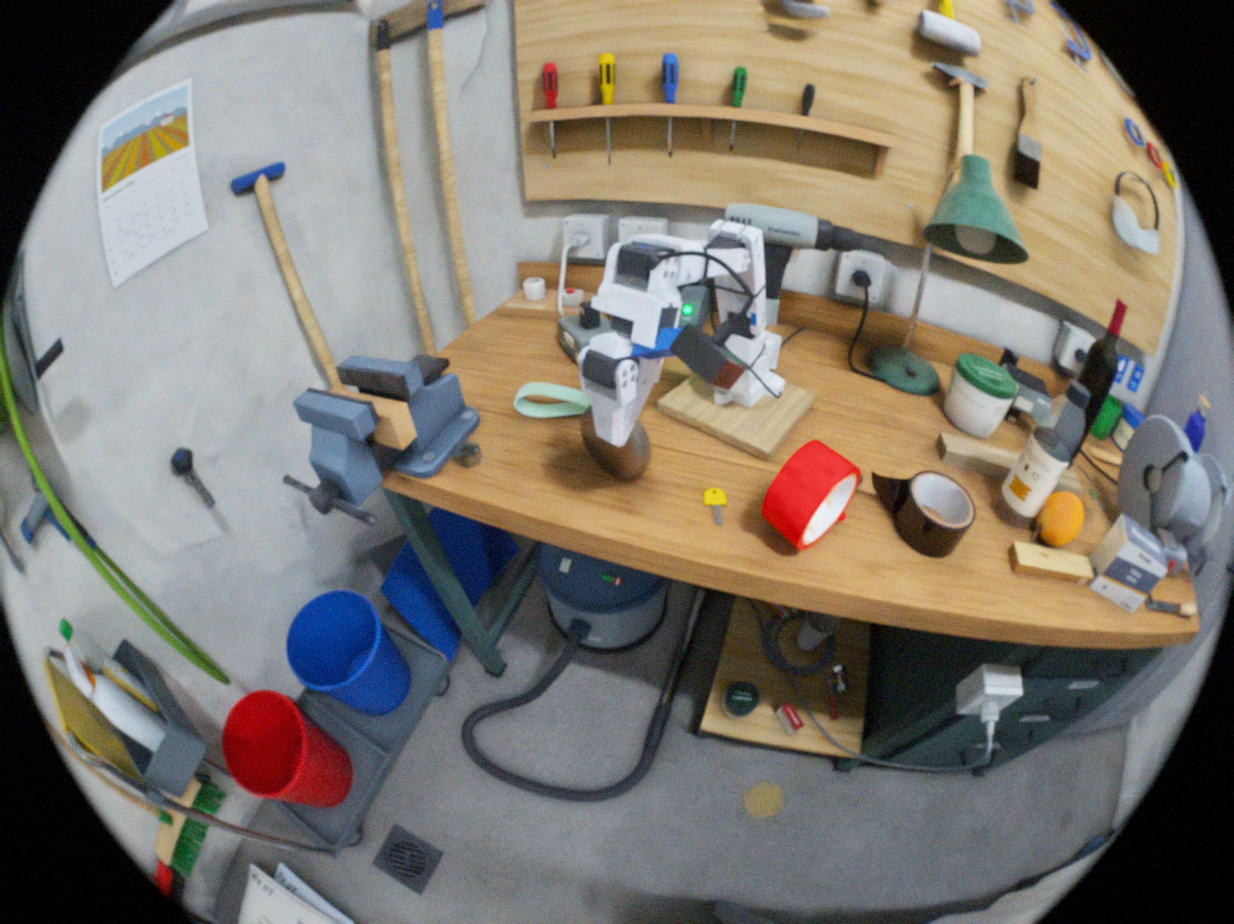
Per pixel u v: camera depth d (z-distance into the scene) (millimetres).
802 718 903
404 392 464
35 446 233
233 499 753
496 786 921
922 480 443
